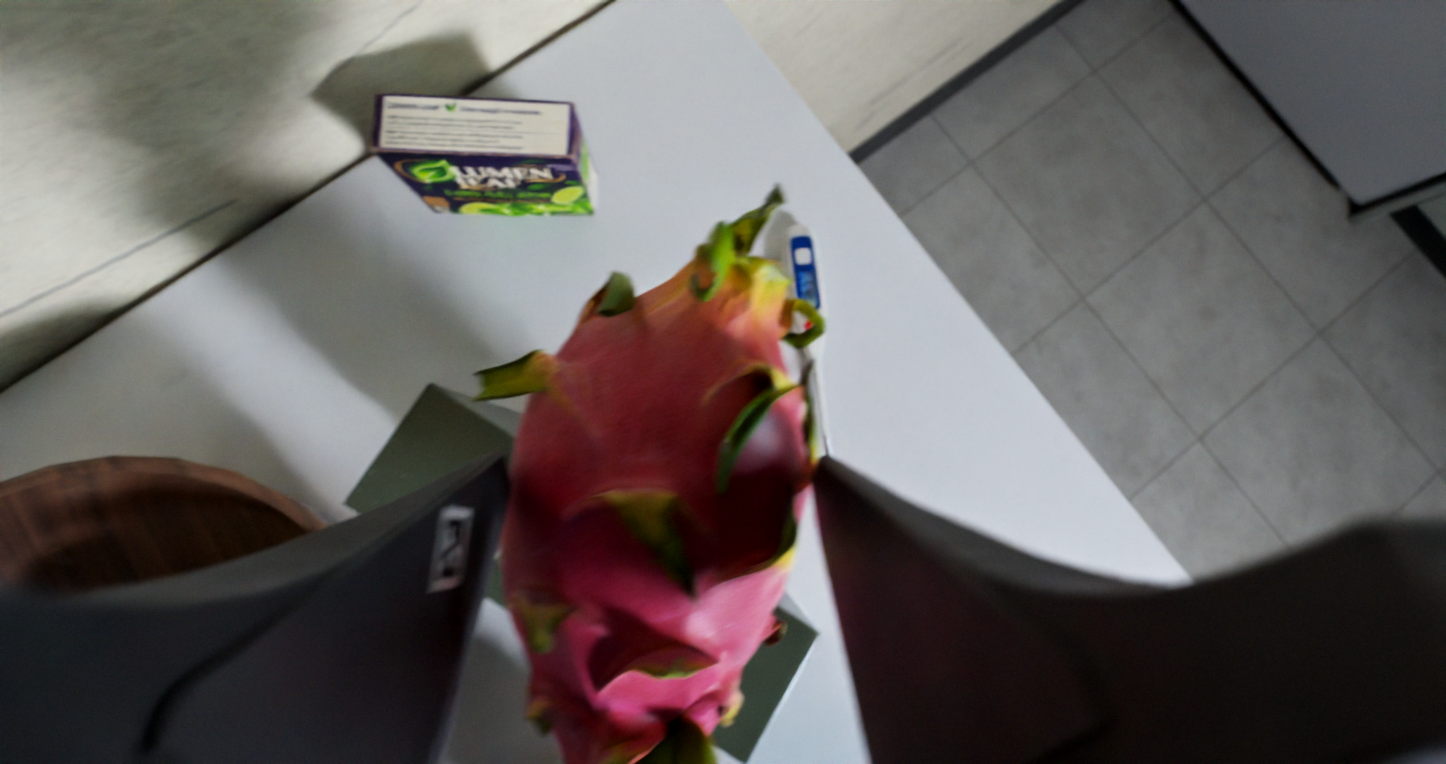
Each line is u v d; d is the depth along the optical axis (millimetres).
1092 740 58
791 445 147
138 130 269
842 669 336
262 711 61
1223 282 1181
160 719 50
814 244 358
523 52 377
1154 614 51
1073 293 1161
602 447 132
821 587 342
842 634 128
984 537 92
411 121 289
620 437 133
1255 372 1161
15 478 260
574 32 377
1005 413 361
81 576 301
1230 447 1138
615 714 134
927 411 358
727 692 143
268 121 306
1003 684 71
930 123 1190
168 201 307
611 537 129
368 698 82
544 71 372
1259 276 1187
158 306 341
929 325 365
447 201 339
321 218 353
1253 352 1166
